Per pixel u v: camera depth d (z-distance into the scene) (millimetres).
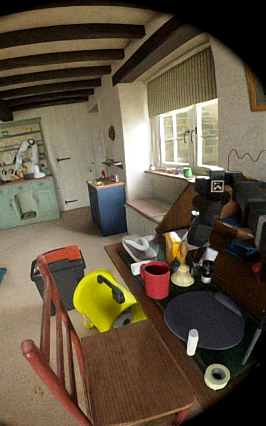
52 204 3873
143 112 2365
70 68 2171
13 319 1615
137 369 701
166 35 1172
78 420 484
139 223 2364
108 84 2471
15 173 3584
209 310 539
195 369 399
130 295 1210
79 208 4472
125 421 532
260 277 177
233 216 954
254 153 854
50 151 3976
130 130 2407
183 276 665
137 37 1445
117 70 2081
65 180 4227
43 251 2729
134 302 1094
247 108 819
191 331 411
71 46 1654
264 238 198
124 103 2287
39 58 1714
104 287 1274
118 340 838
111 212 2769
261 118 762
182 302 590
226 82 884
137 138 2457
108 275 1472
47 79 2207
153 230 2037
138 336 840
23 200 4168
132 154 2511
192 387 363
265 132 765
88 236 2975
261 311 493
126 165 2543
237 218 925
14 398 998
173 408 540
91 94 3205
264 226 201
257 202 261
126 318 1151
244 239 854
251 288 585
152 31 1306
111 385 659
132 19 1279
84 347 829
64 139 3956
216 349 428
